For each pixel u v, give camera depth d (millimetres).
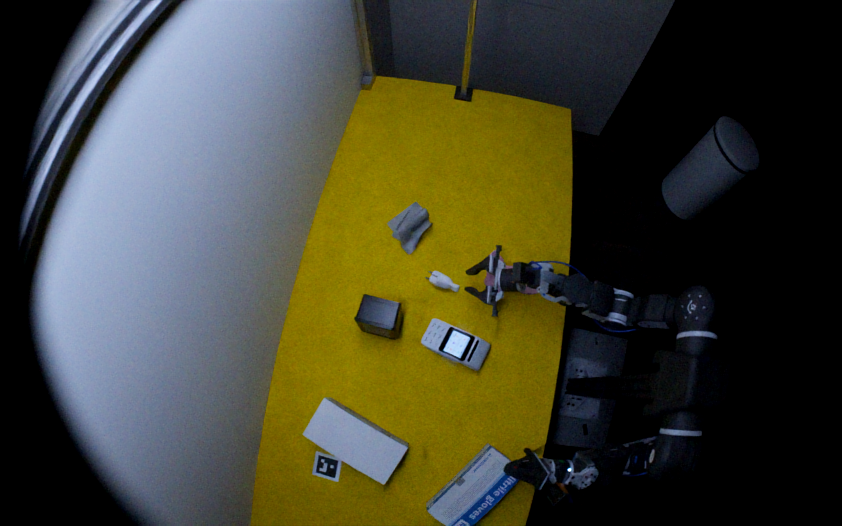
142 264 400
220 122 532
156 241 427
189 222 504
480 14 1543
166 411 450
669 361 606
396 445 795
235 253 666
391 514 776
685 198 1833
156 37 322
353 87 1170
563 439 1152
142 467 359
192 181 493
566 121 1220
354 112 1217
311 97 873
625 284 1848
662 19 1259
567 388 1199
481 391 906
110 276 334
